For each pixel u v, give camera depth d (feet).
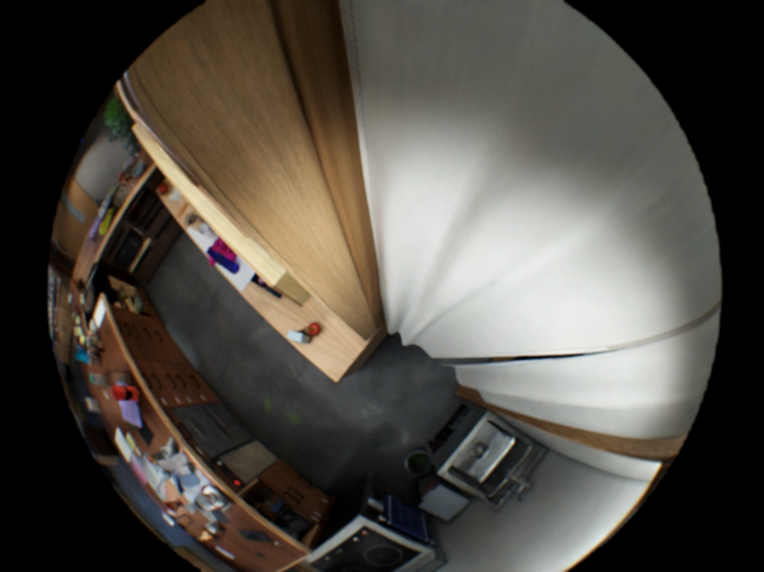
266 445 6.336
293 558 2.934
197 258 7.677
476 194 0.644
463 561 2.866
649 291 0.423
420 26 0.298
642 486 1.048
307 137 0.642
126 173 4.706
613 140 0.256
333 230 1.136
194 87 0.289
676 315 0.344
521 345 1.206
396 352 6.945
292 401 6.655
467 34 0.287
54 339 3.986
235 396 6.664
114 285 5.693
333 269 1.414
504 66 0.325
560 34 0.172
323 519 4.534
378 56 0.419
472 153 0.569
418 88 0.436
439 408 6.576
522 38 0.245
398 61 0.395
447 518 4.524
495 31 0.262
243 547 2.910
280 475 5.265
